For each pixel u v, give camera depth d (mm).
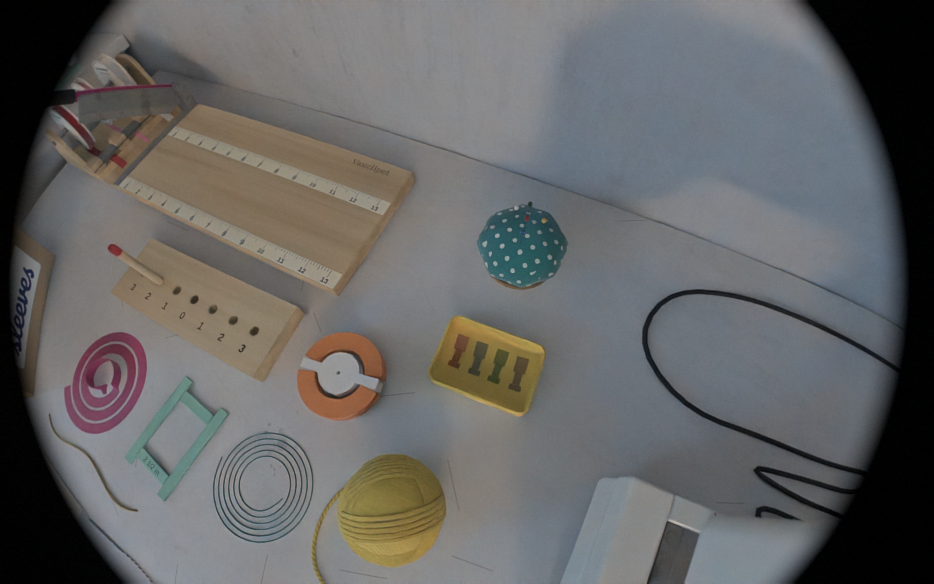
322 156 415
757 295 344
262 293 346
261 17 379
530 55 297
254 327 335
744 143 273
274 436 309
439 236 387
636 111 297
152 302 347
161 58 527
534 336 337
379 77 389
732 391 307
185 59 504
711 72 243
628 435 298
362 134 455
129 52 548
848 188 253
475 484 288
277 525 278
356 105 442
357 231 370
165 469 298
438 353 320
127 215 422
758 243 345
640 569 194
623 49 260
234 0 371
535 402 313
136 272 363
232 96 505
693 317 338
